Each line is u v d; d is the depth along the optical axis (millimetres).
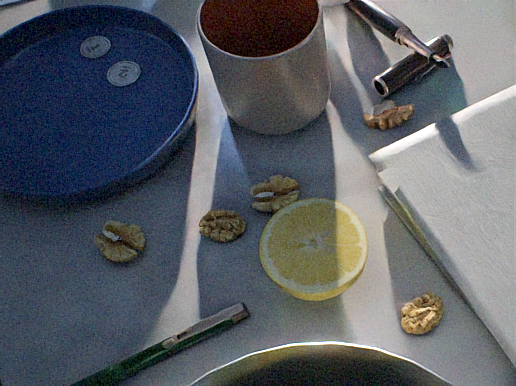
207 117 487
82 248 434
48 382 392
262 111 448
